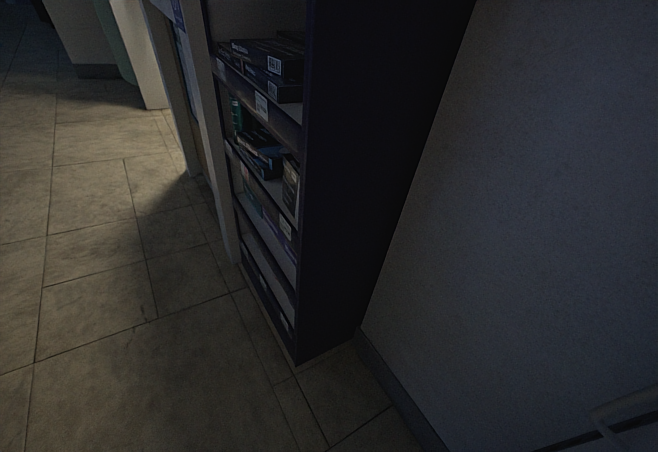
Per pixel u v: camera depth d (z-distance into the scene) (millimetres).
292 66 507
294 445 794
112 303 1046
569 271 371
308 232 533
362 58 364
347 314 877
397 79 411
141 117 2194
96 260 1177
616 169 304
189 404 839
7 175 1516
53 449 743
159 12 1171
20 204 1370
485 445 607
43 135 1846
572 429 435
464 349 573
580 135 320
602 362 372
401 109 452
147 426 793
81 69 2596
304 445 797
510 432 538
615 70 284
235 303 1099
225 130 824
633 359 344
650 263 305
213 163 898
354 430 835
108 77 2716
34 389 833
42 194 1437
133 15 1926
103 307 1031
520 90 355
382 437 830
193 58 700
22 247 1189
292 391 893
